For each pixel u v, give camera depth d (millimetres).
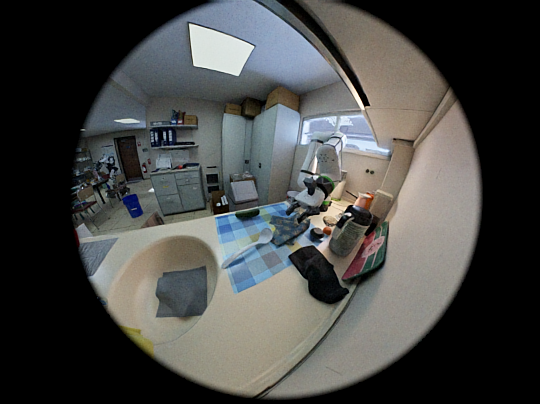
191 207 1766
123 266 148
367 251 338
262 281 279
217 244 383
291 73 831
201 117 1561
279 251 402
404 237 156
